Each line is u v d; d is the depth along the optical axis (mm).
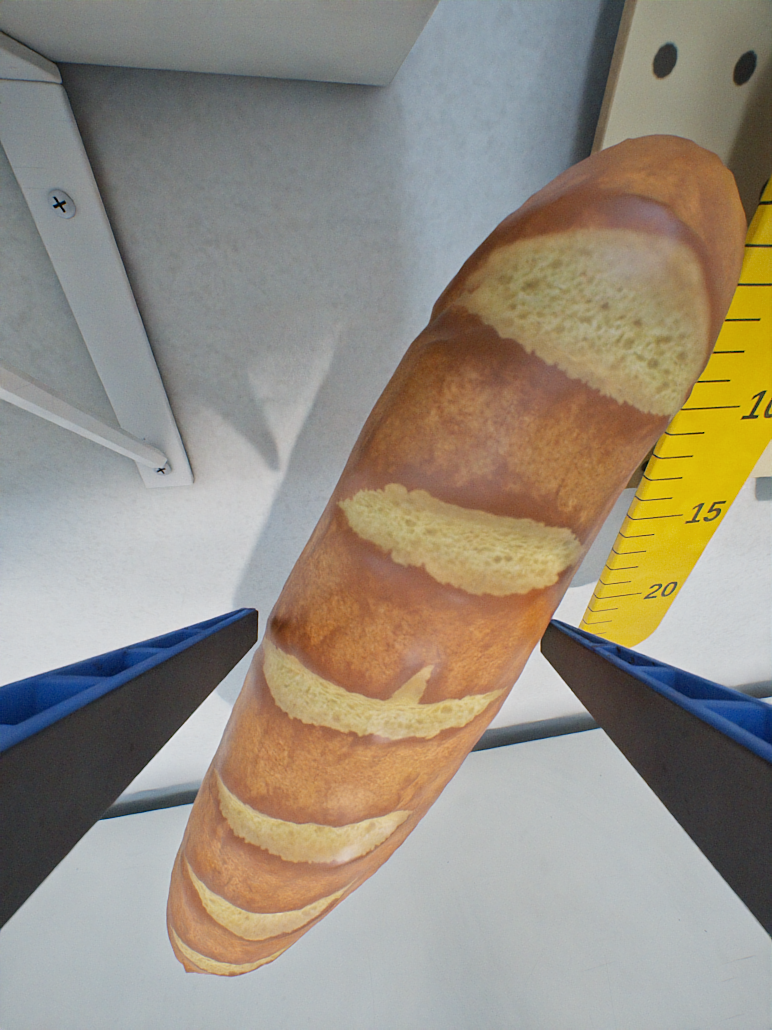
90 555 200
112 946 271
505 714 383
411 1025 247
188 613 235
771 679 445
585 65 127
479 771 362
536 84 127
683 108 118
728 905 293
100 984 258
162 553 207
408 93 123
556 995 258
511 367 72
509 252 75
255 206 133
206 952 147
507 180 140
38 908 285
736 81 117
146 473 174
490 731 399
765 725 59
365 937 277
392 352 168
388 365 171
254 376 164
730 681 429
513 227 75
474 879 302
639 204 65
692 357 75
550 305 73
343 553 93
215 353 157
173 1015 248
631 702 72
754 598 336
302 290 149
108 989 256
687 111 119
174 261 138
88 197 120
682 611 328
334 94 121
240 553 216
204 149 123
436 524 84
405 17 78
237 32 86
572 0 118
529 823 331
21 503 178
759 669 423
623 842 322
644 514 176
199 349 155
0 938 273
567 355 72
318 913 137
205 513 198
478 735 115
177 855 163
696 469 166
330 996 256
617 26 123
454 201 141
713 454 162
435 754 109
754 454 166
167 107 116
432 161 134
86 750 53
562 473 77
